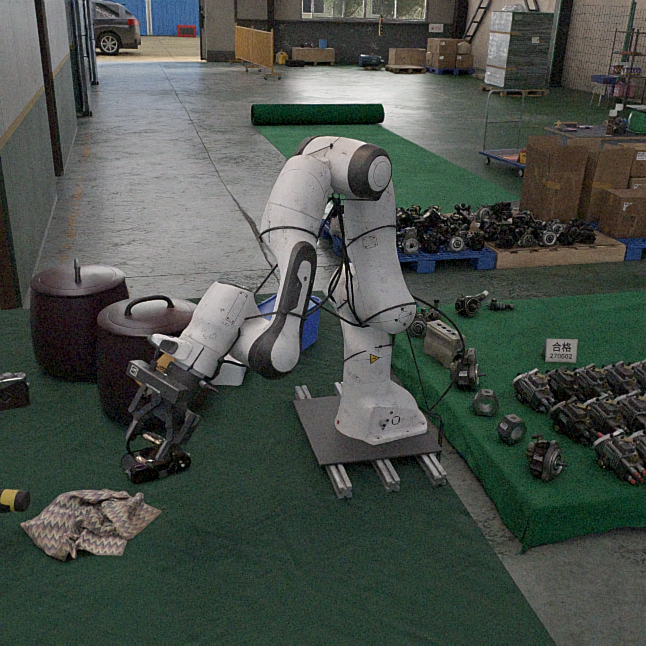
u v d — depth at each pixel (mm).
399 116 12757
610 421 3147
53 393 1980
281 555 1432
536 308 4519
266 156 9280
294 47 21877
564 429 3205
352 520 1534
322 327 2424
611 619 2445
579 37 17269
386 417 1746
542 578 2610
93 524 1449
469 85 17762
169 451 1346
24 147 5170
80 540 1423
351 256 1600
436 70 20144
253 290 5070
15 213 4563
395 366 3975
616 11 15903
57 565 1390
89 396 1971
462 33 22992
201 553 1431
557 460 2884
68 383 2032
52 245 5833
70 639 1233
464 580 1385
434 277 5409
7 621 1264
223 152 9435
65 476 1645
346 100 14530
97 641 1231
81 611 1289
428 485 1652
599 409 3191
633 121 7074
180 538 1469
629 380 3444
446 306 4508
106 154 9114
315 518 1537
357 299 1627
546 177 6151
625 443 2903
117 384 1756
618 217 5910
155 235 6148
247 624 1273
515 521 2815
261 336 1342
